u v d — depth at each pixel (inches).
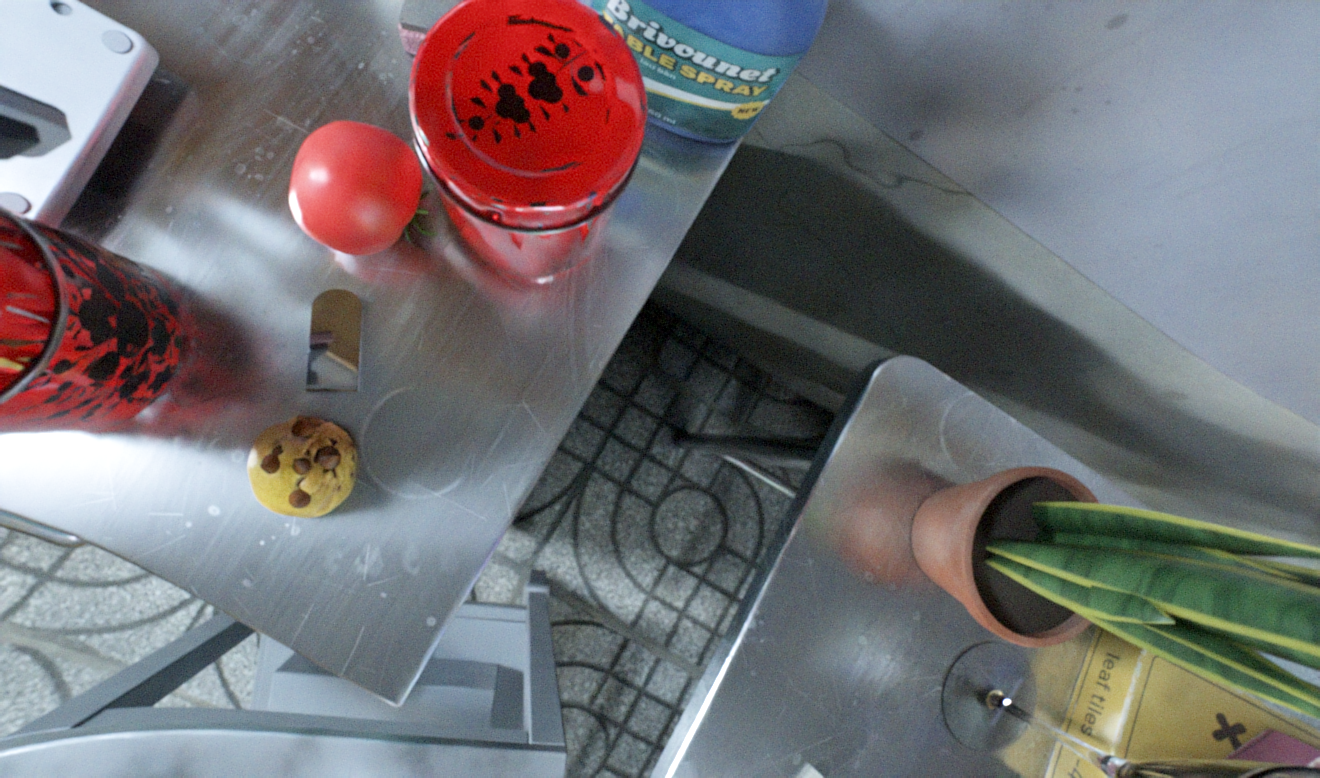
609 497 46.43
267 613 13.71
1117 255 18.76
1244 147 14.22
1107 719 18.07
